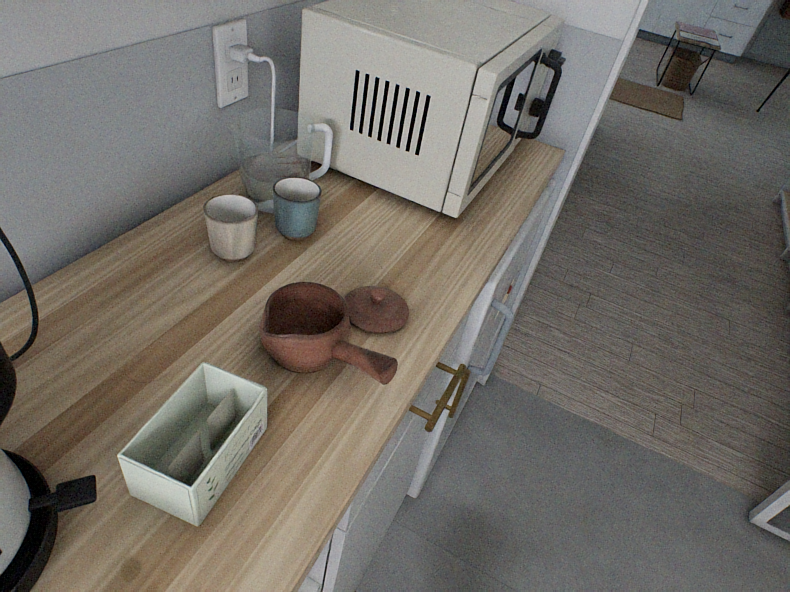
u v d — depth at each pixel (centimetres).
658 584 141.1
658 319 224.2
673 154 358.4
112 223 77.0
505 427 170.4
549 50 107.0
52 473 51.0
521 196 105.3
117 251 75.2
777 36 567.6
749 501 164.7
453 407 106.7
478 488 153.0
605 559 143.7
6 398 48.3
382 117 88.4
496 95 81.7
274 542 49.5
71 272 70.8
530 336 204.0
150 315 67.4
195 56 78.2
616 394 188.8
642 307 228.6
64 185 67.6
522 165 115.5
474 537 142.3
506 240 92.9
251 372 63.3
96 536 47.6
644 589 139.5
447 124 84.0
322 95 91.2
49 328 63.5
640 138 370.6
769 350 220.5
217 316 69.0
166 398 58.9
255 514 51.1
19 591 42.4
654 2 555.2
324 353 60.9
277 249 81.1
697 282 249.4
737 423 187.8
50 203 66.9
